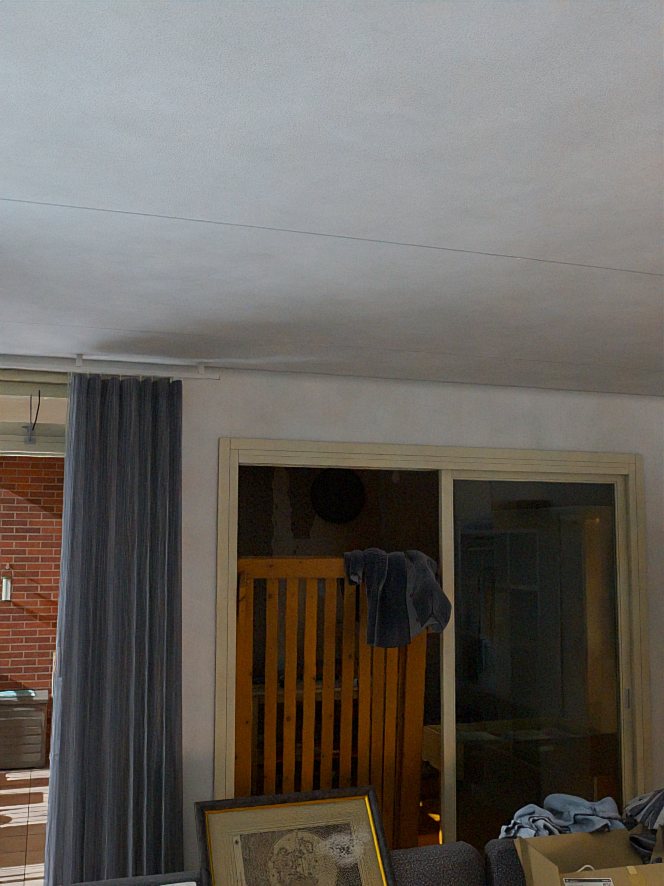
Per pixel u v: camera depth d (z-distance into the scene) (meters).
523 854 2.794
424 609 3.887
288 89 1.507
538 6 1.265
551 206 2.033
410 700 4.264
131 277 2.597
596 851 2.919
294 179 1.888
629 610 4.521
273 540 8.167
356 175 1.866
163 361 3.820
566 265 2.469
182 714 3.751
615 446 4.572
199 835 2.722
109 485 3.551
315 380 4.095
